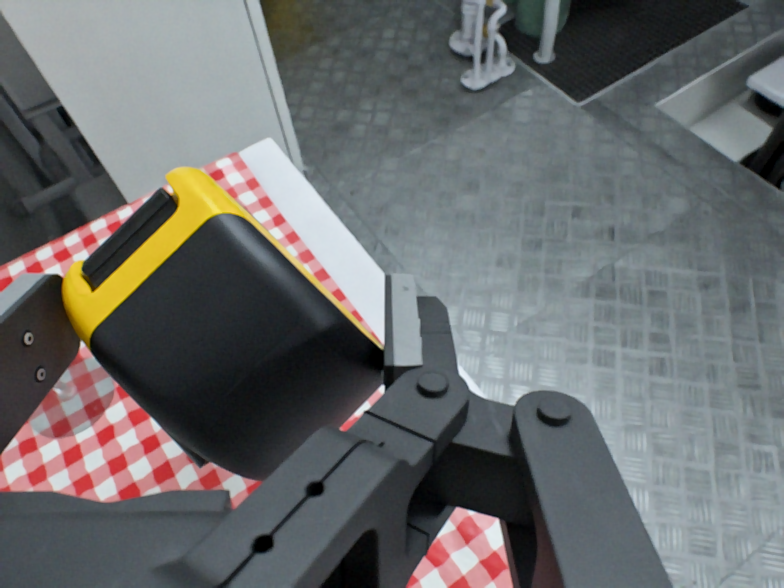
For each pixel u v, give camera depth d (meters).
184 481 0.359
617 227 1.579
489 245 1.577
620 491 0.078
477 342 1.426
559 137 1.771
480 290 1.504
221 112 0.823
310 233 0.457
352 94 1.943
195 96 0.783
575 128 1.787
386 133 1.834
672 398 1.318
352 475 0.073
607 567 0.068
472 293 1.501
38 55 0.644
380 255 1.586
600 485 0.079
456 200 1.669
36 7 0.612
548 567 0.072
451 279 1.528
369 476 0.073
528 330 1.434
